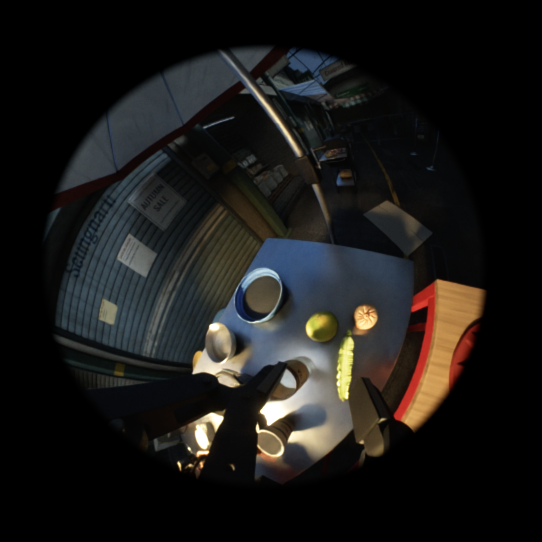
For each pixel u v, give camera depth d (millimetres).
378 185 1259
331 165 1361
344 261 291
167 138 464
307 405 144
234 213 1478
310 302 297
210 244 1389
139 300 842
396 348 111
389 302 169
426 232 555
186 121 458
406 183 856
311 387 171
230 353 288
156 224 872
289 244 443
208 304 1514
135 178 534
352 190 1597
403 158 955
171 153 668
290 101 1209
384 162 1322
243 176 1218
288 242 451
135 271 787
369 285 220
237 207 1458
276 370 56
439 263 394
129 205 596
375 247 1016
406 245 732
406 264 166
